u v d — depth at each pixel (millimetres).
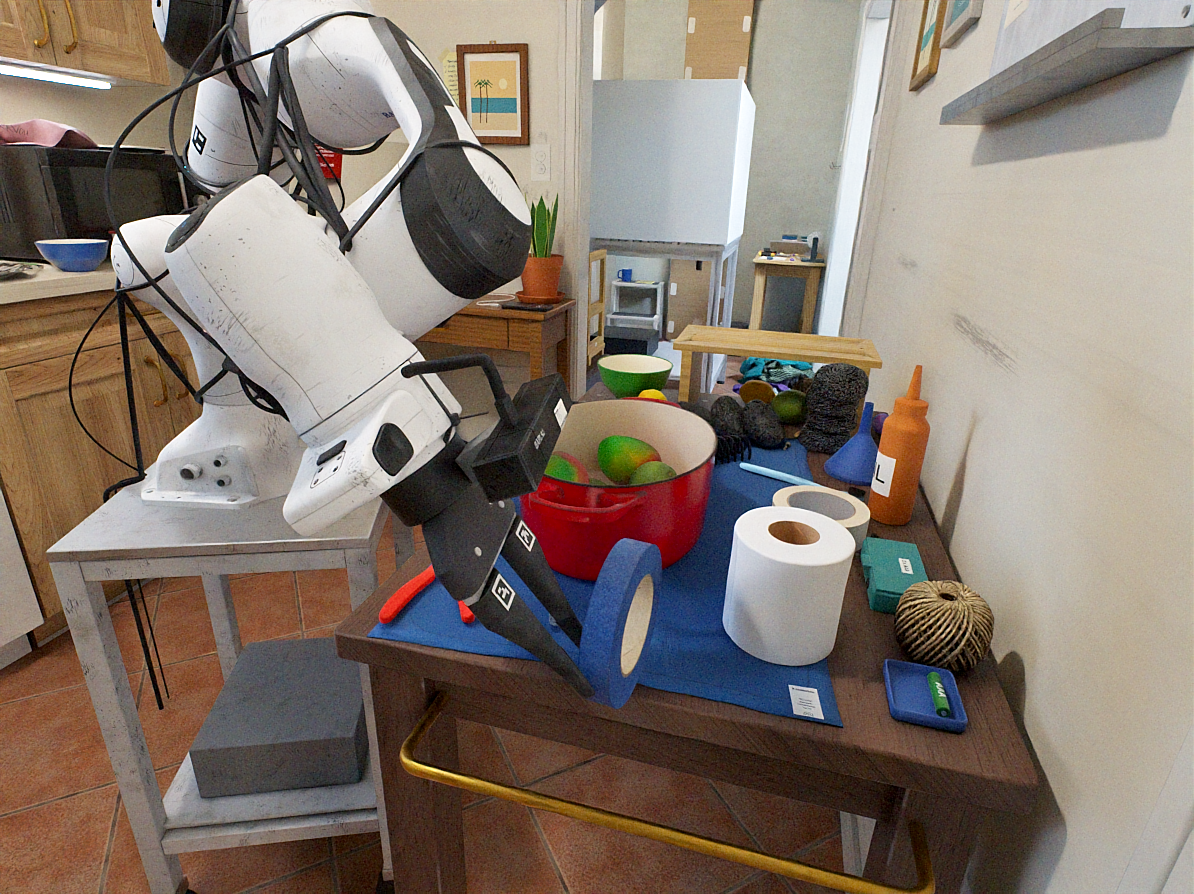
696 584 697
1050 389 606
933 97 1361
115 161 1808
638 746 608
